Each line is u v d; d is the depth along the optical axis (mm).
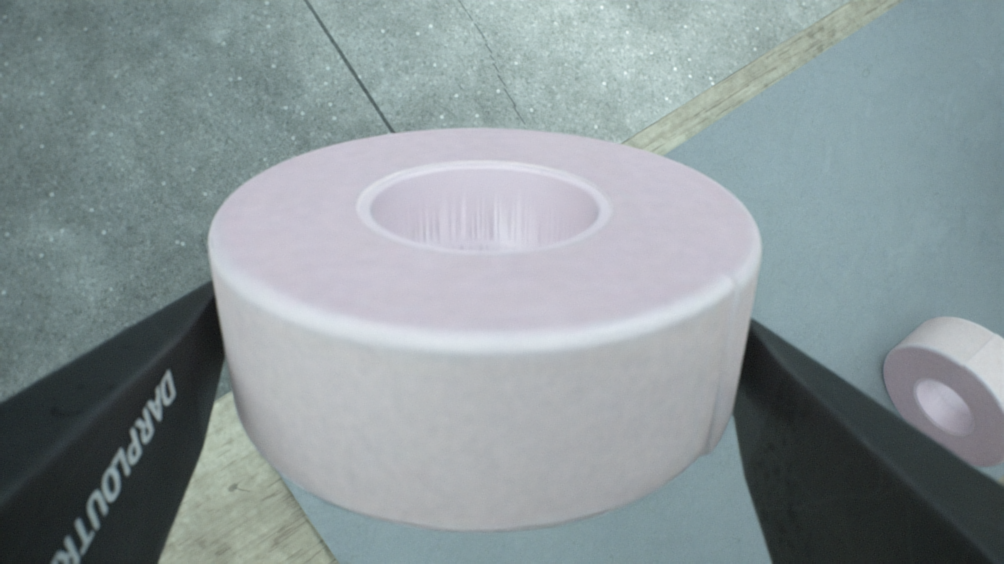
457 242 120
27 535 62
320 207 99
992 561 64
